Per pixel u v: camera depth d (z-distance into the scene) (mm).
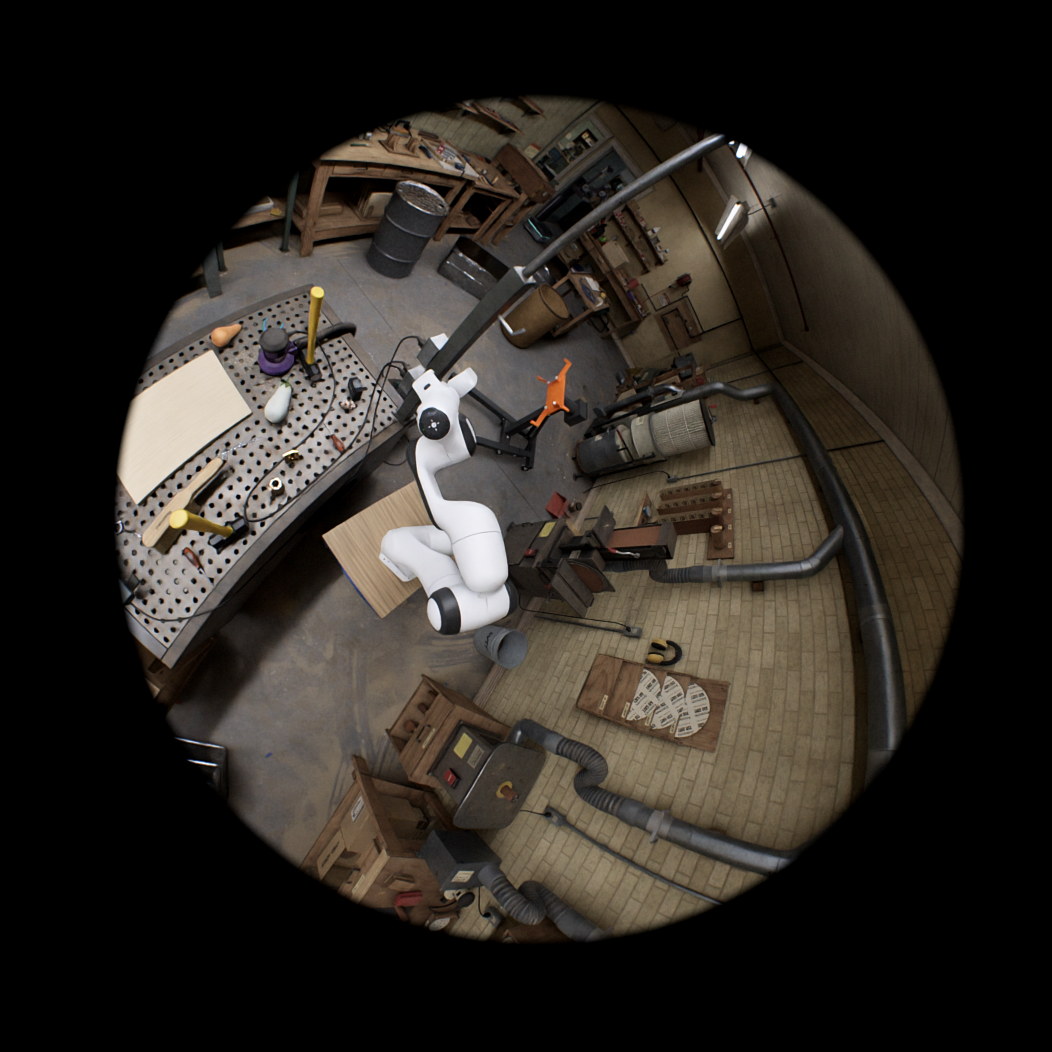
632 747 1074
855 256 675
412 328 1840
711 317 3683
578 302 4065
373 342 1603
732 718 905
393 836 689
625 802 766
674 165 186
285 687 1011
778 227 1387
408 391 816
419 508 1113
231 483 520
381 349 1651
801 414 1695
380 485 1625
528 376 2811
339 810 855
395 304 1722
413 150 844
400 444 1748
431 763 1063
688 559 1777
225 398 483
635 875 563
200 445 435
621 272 3670
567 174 2676
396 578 1003
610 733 1196
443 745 1137
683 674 1188
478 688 1932
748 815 551
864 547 810
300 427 684
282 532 634
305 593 1212
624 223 3051
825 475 1218
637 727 1089
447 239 2118
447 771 984
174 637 338
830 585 982
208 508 464
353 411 821
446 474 1997
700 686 1111
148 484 315
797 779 539
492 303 488
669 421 2282
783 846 378
